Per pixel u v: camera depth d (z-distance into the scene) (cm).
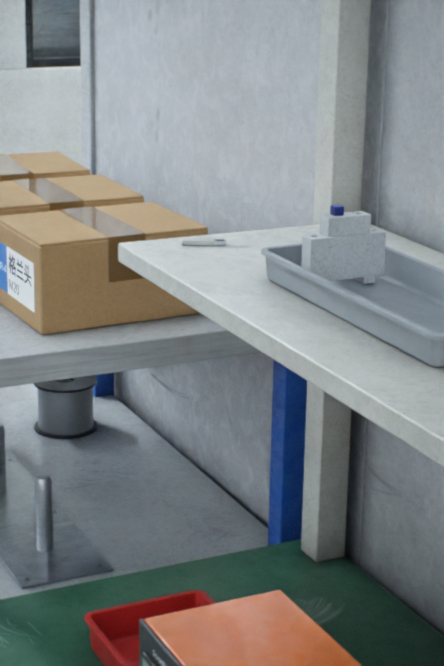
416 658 149.6
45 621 155.7
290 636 129.8
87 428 222.6
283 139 177.2
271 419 189.3
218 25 190.2
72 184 195.1
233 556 171.7
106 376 238.6
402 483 160.9
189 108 201.7
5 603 159.5
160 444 219.0
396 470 161.7
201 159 200.0
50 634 153.0
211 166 197.3
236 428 199.7
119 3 220.9
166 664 127.2
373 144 158.2
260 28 179.4
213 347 168.9
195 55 197.8
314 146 170.3
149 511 195.5
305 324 120.7
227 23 187.7
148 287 170.6
